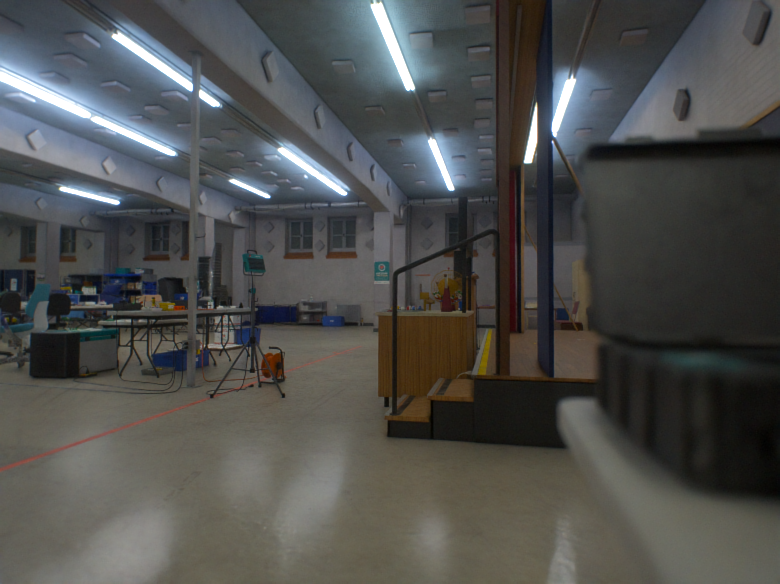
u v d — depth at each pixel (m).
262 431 3.402
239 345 9.015
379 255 13.762
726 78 5.080
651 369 0.481
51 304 7.868
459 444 3.120
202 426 3.527
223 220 15.843
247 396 4.613
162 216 18.536
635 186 0.772
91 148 10.671
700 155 0.771
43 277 16.003
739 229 0.730
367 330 14.349
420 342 4.105
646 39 6.404
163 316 5.717
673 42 6.475
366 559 1.737
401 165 12.500
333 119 8.956
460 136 10.253
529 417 3.097
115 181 11.344
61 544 1.832
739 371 0.385
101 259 18.320
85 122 9.540
